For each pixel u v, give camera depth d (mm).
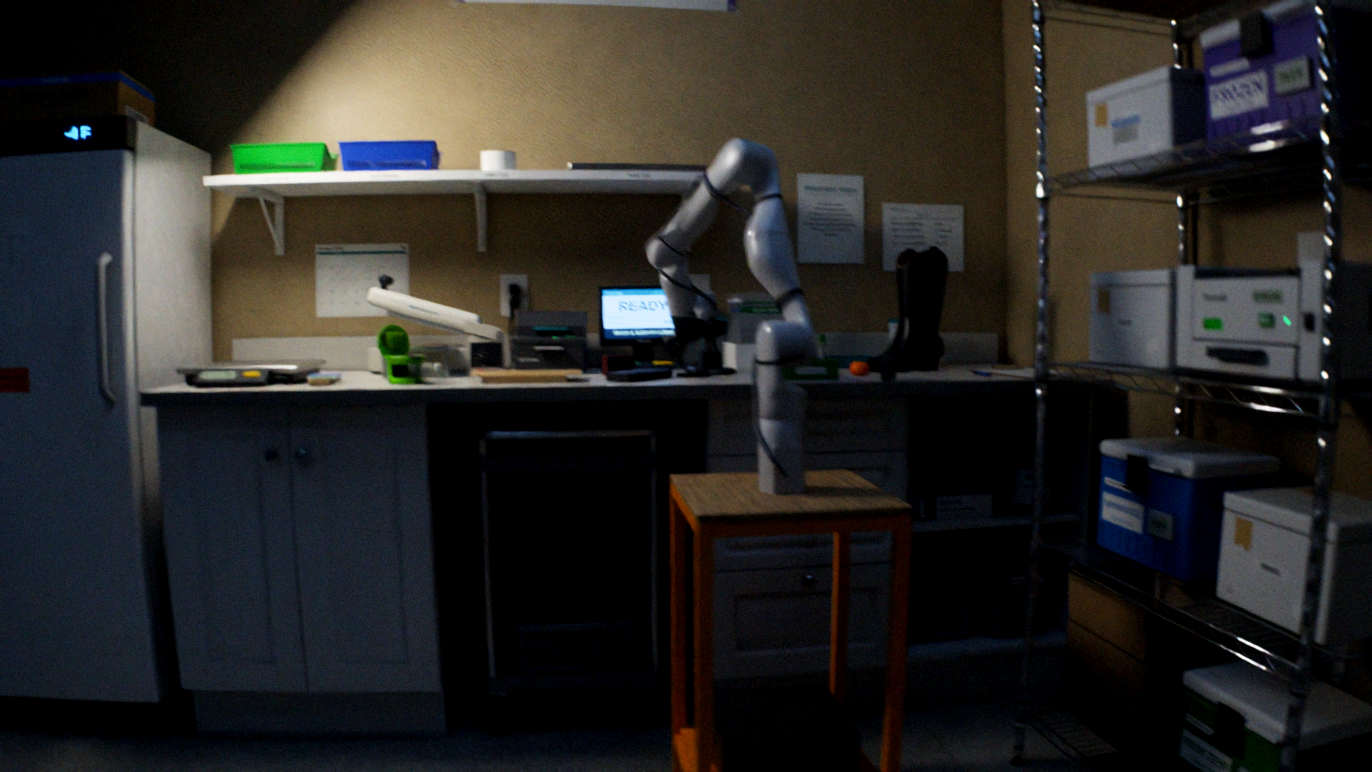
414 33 2661
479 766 2109
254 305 2654
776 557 2292
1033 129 2787
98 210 1982
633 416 2857
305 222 2658
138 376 2091
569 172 2468
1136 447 1829
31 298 1970
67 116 2068
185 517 2063
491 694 2245
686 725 2035
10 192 1941
